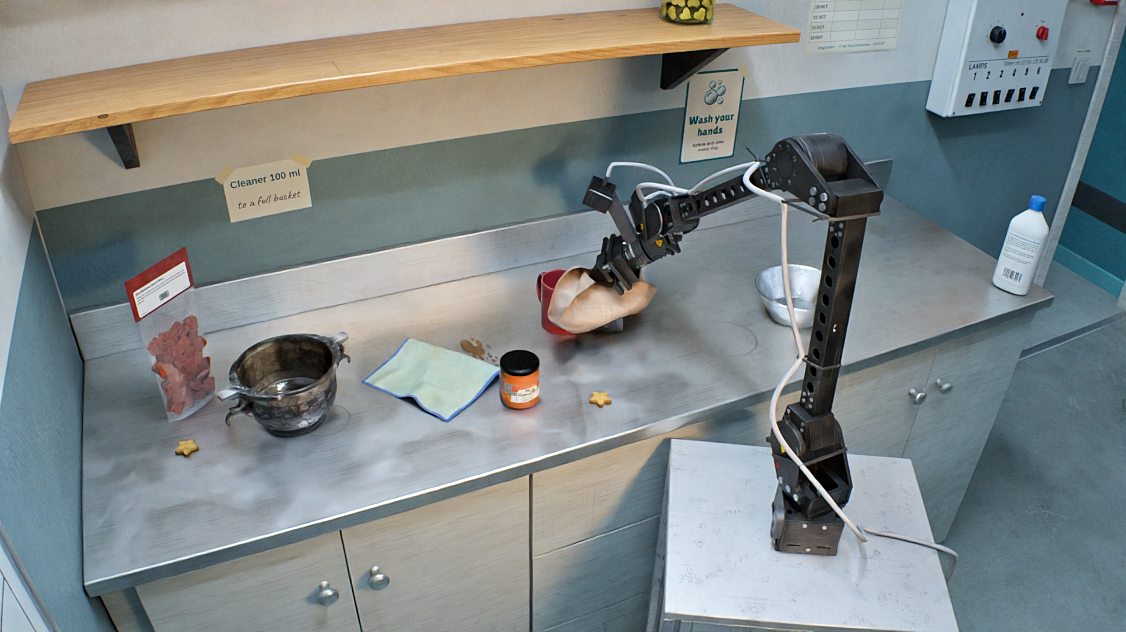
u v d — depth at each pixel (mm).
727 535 1228
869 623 1094
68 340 1379
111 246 1398
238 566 1172
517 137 1652
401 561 1313
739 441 1541
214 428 1323
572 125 1692
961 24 1941
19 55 1176
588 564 1533
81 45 1214
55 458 1094
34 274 1212
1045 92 2313
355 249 1621
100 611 1115
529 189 1726
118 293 1446
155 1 1234
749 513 1266
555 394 1432
